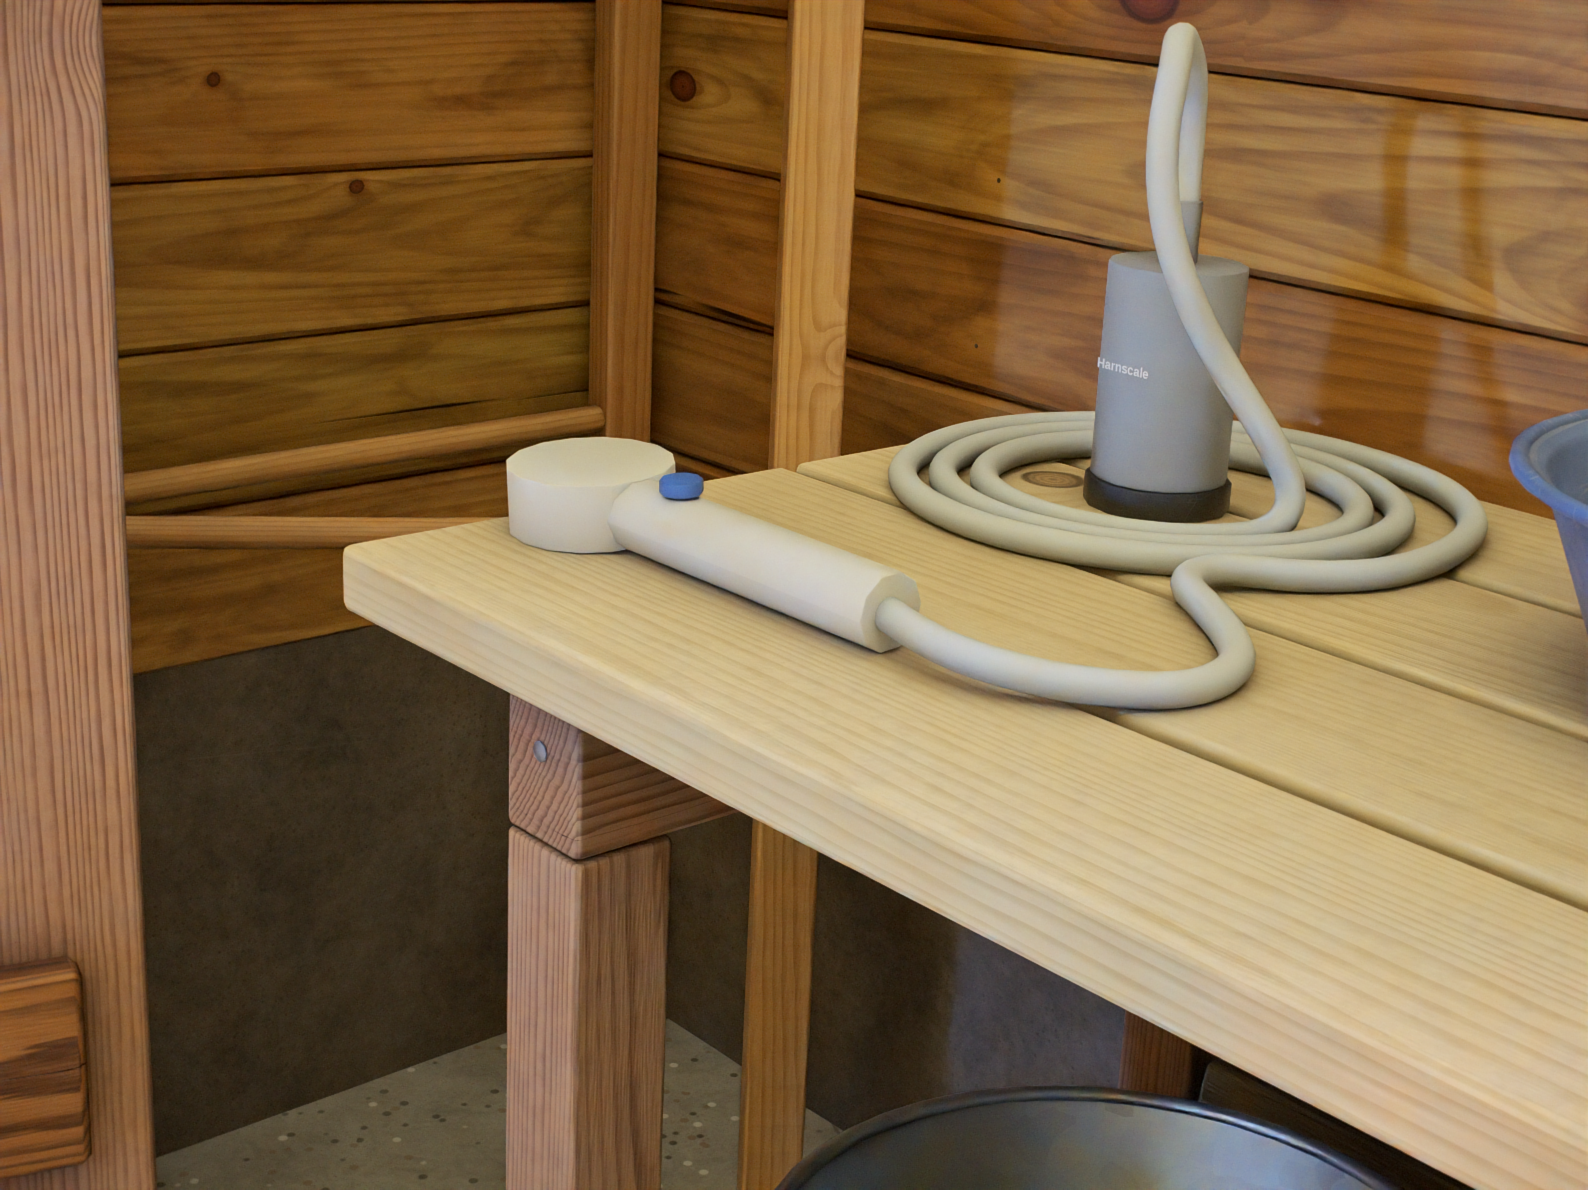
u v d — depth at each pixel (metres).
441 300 1.348
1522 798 0.672
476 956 1.505
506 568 0.838
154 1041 1.355
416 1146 1.402
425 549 0.855
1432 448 1.026
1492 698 0.756
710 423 1.416
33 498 0.889
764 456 1.382
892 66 1.243
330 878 1.409
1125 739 0.702
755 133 1.337
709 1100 1.469
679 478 0.836
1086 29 1.136
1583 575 0.718
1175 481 0.932
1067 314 1.178
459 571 0.832
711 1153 1.410
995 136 1.194
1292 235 1.064
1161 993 0.578
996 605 0.823
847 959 1.411
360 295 1.311
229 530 1.134
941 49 1.213
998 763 0.679
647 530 0.836
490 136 1.341
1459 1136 0.516
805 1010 1.260
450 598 0.806
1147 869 0.612
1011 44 1.180
